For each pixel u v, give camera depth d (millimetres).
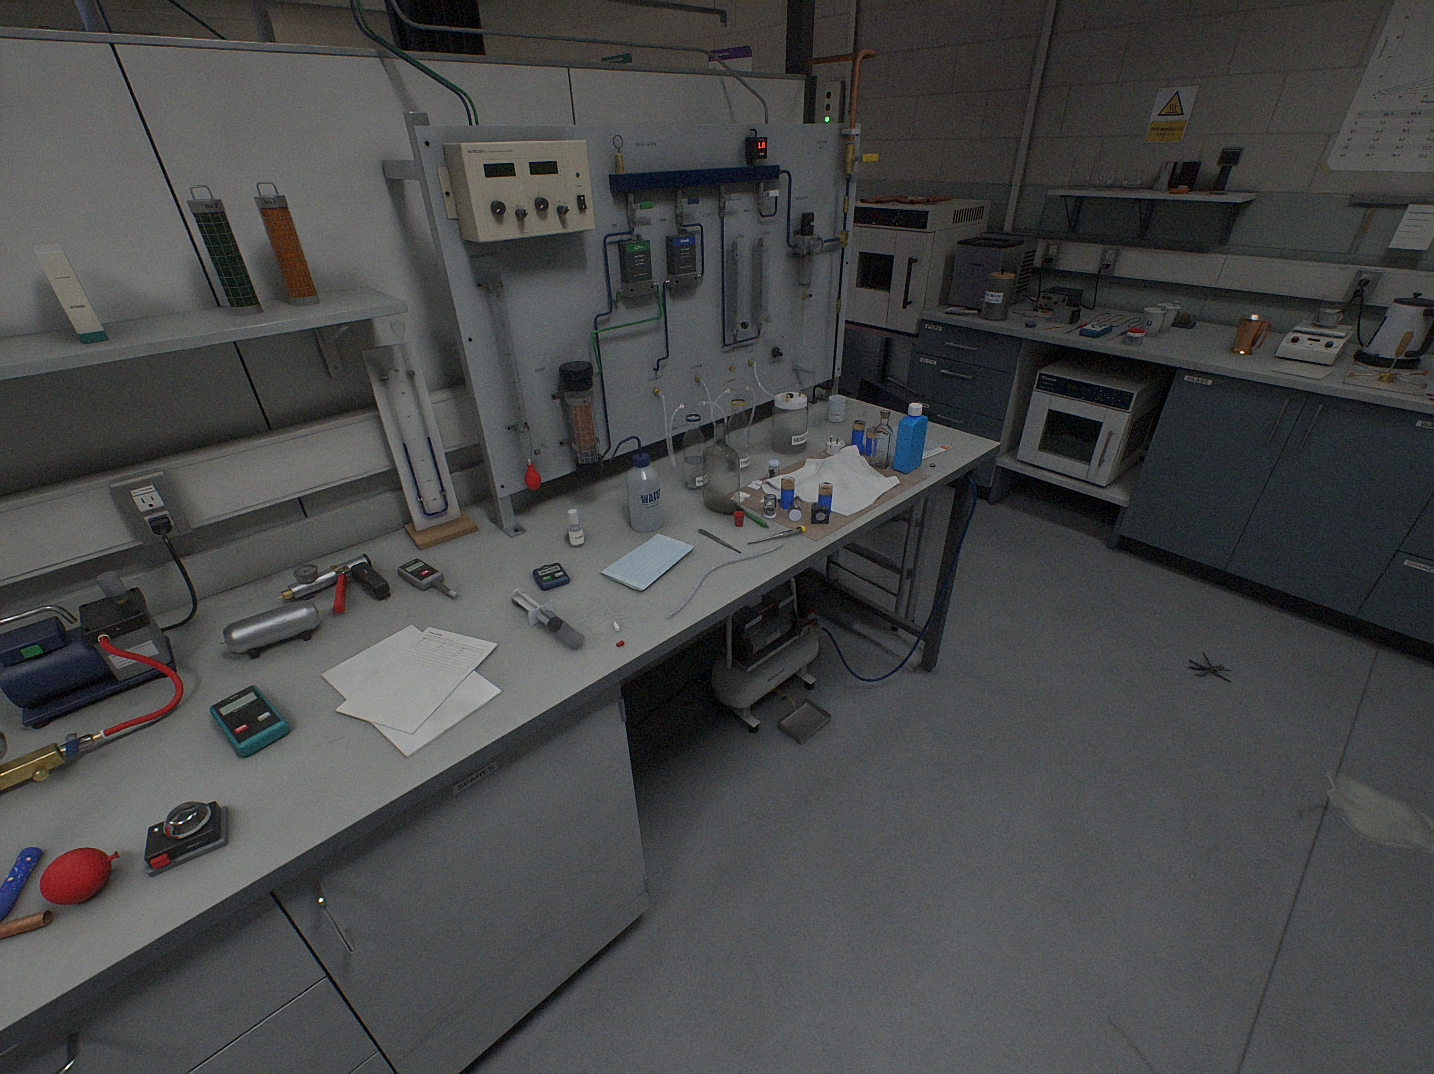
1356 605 2356
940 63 3342
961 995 1447
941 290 3339
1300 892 1627
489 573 1322
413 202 1273
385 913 977
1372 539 2256
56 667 979
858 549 2564
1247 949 1517
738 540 1412
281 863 795
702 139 1424
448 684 1041
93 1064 759
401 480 1372
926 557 2944
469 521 1473
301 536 1343
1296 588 2472
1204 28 2578
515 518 1513
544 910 1248
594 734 1150
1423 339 2274
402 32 2509
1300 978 1463
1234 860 1701
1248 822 1793
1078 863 1702
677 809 1862
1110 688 2233
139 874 786
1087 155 3020
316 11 6110
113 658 1020
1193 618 2543
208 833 801
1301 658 2341
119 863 799
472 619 1195
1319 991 1441
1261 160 2597
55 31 899
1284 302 2702
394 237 1274
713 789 1917
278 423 1259
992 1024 1399
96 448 1093
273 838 824
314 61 1095
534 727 997
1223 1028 1385
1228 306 2842
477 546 1411
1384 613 2306
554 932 1299
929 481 1634
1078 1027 1391
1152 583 2743
